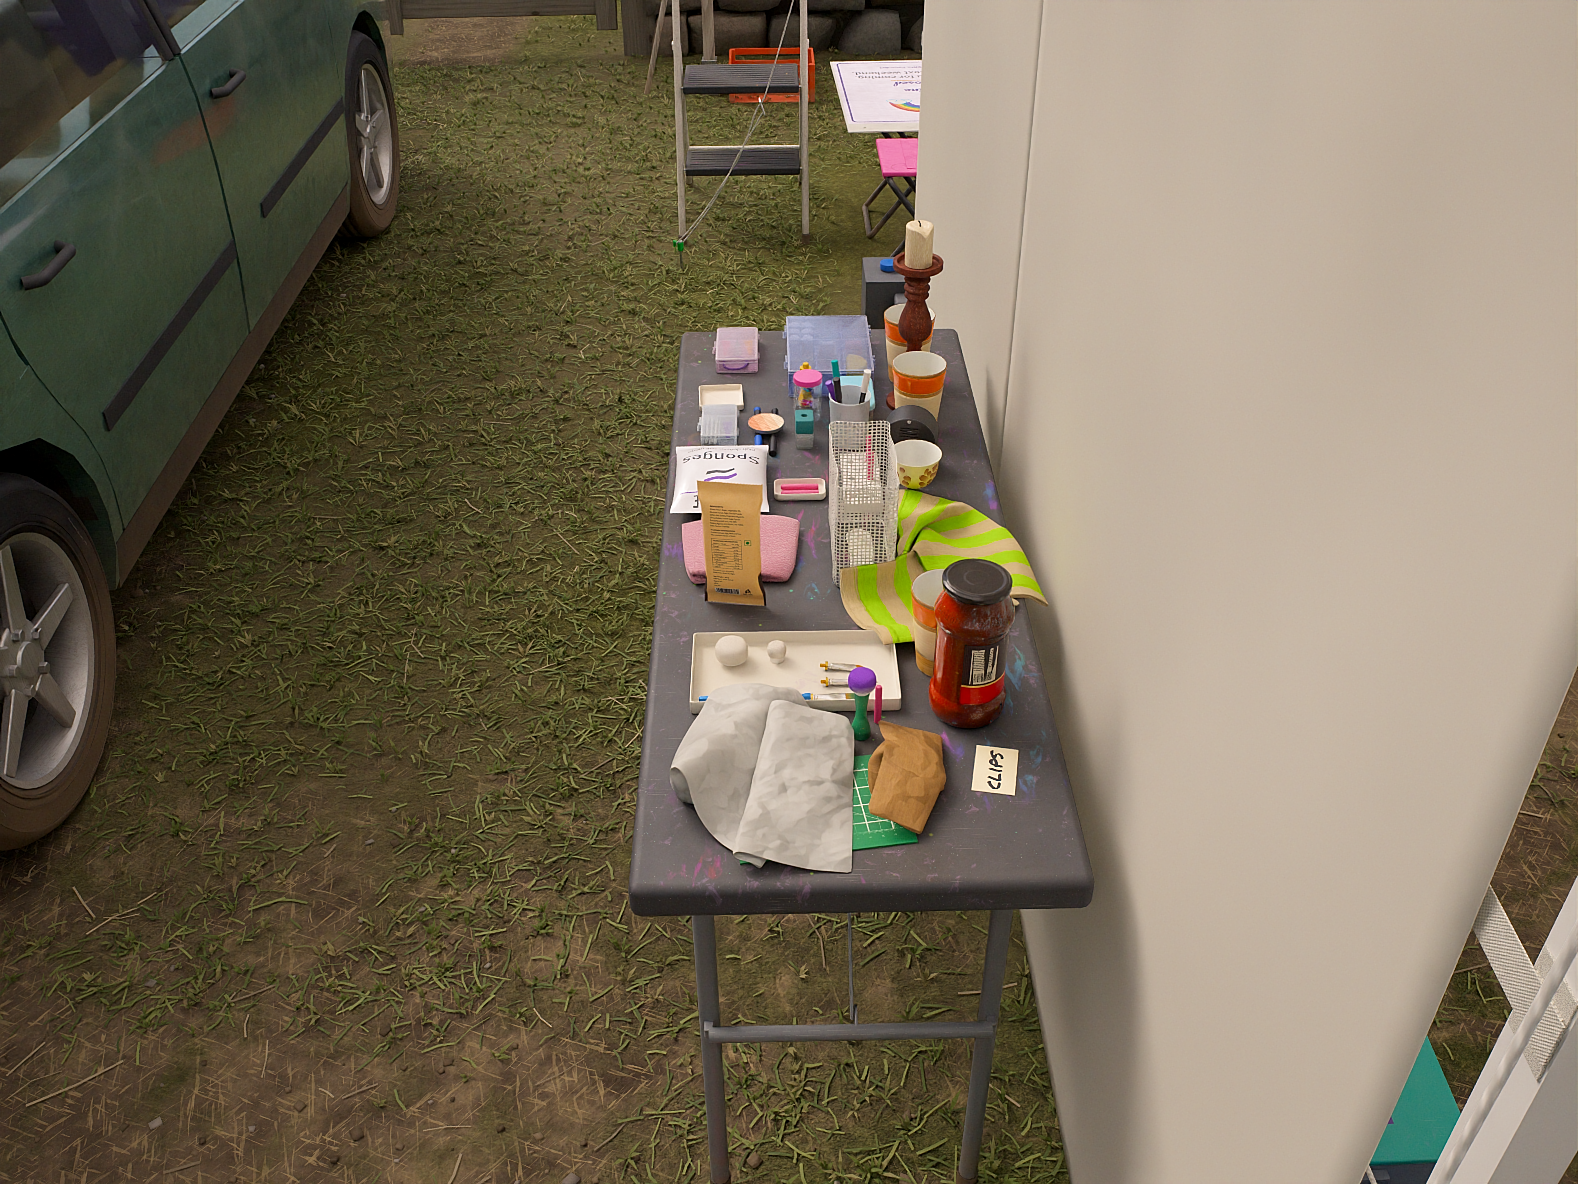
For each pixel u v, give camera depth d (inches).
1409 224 30.91
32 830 91.00
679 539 73.27
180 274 114.76
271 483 132.90
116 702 107.73
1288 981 39.32
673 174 197.10
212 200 121.54
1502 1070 15.89
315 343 155.27
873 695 63.21
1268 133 39.72
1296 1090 38.90
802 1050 82.50
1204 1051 47.34
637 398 145.07
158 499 112.92
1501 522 27.42
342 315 161.72
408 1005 85.16
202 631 114.78
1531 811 97.32
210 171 121.09
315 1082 80.81
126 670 110.82
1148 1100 54.76
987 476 77.97
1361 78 33.02
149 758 102.70
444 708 106.28
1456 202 28.77
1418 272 30.66
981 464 78.98
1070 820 57.04
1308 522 37.75
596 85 230.44
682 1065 81.72
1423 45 29.76
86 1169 76.24
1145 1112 55.26
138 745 103.83
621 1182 75.79
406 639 113.77
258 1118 78.90
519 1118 78.95
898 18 241.28
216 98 121.79
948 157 111.24
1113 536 59.48
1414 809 31.23
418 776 101.11
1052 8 69.67
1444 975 30.03
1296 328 37.82
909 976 86.73
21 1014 84.50
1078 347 65.26
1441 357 29.86
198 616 116.40
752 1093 80.09
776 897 54.57
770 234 178.63
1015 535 83.80
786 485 76.67
